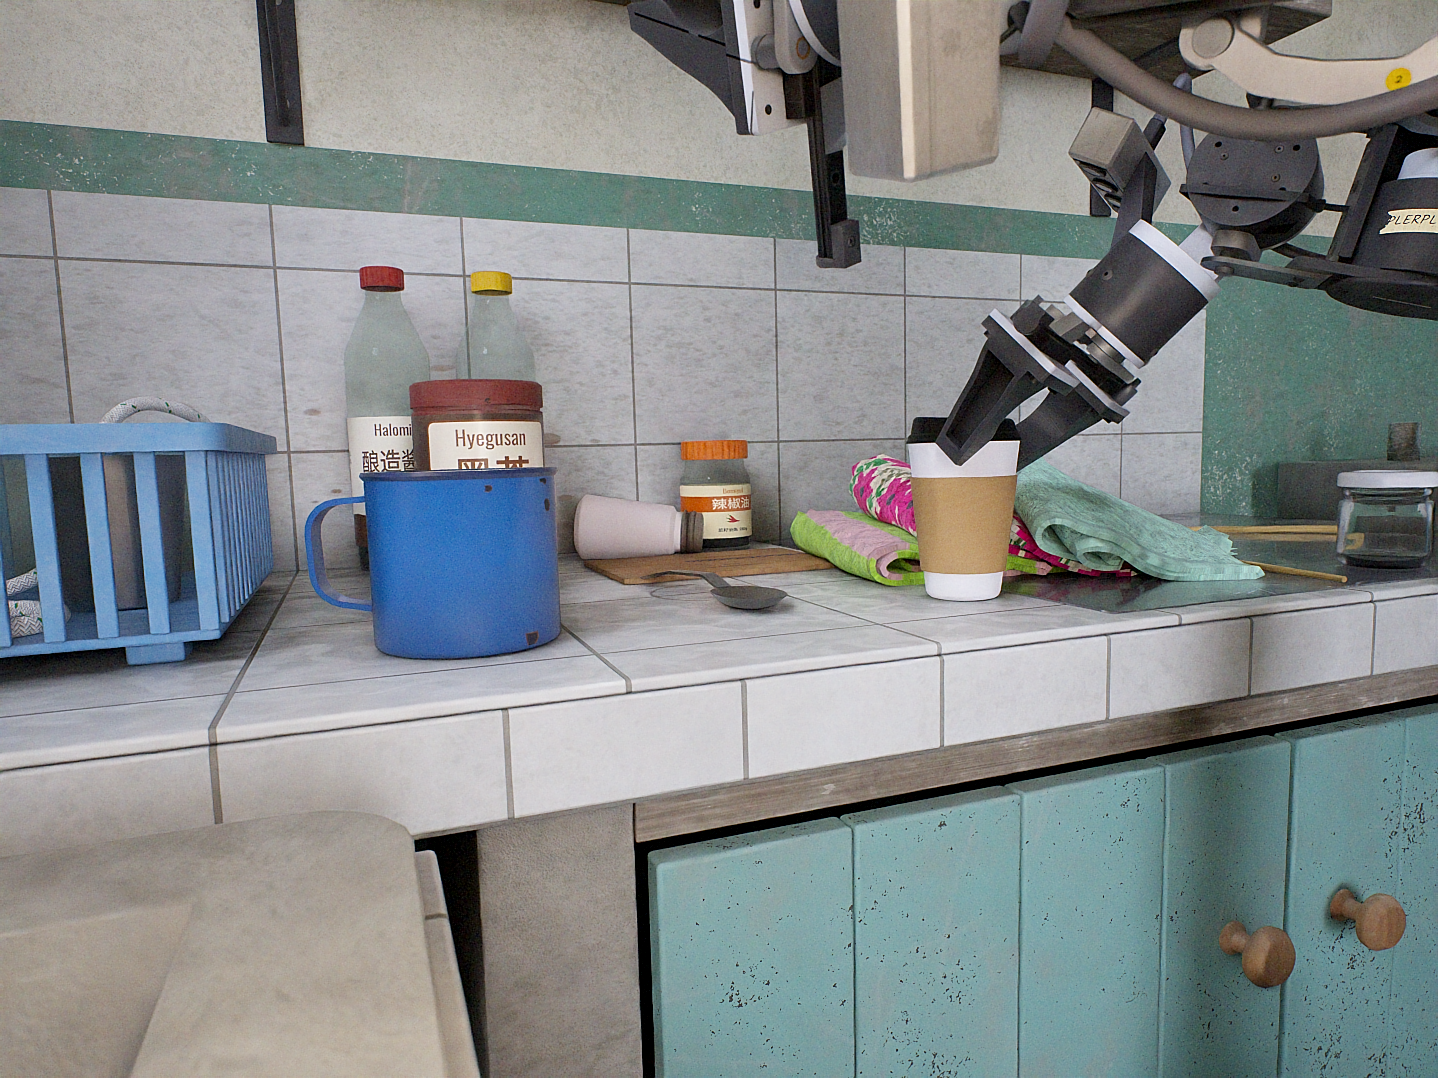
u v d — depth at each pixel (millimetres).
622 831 417
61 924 188
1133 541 591
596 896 415
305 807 333
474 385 575
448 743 349
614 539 784
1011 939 481
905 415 986
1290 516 1140
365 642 467
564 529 861
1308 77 219
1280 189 441
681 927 410
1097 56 216
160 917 194
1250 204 447
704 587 626
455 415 576
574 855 409
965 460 512
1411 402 1295
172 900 195
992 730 444
